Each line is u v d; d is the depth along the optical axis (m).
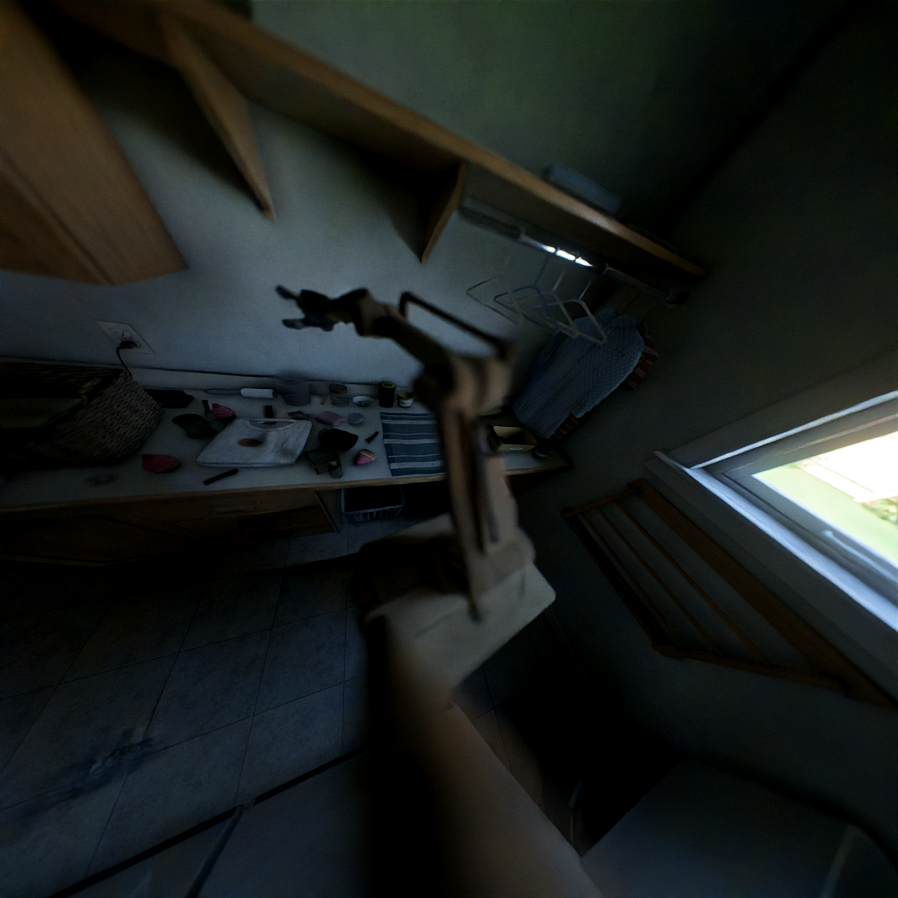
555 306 0.916
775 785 0.575
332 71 0.291
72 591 0.932
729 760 0.648
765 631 0.582
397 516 1.533
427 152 0.398
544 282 0.823
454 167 0.426
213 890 0.464
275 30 0.373
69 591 0.930
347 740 0.822
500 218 0.641
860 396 0.458
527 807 0.054
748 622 0.608
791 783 0.553
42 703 0.736
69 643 0.835
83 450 0.532
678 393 0.729
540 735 0.943
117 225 0.421
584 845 0.765
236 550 1.172
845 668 0.477
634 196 0.661
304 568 1.184
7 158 0.292
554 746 0.930
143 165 0.454
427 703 0.091
